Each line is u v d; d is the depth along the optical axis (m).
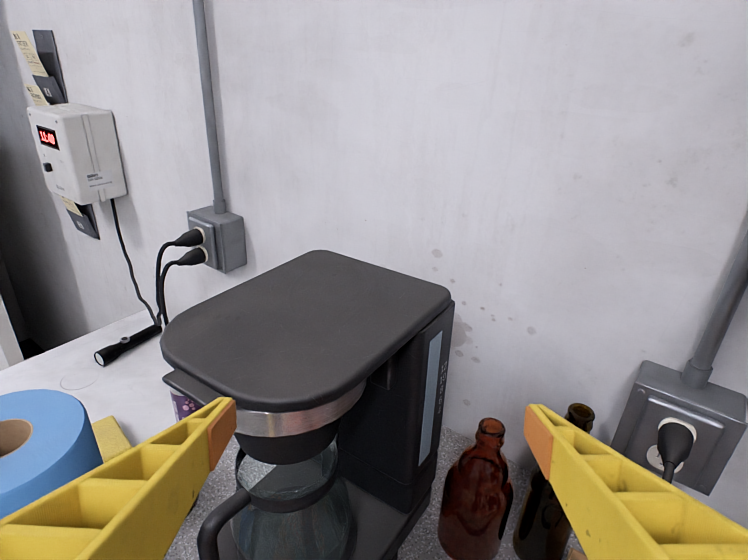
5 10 1.213
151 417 0.844
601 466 0.103
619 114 0.470
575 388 0.606
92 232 1.319
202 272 1.063
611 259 0.524
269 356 0.374
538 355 0.622
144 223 1.149
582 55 0.471
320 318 0.427
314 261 0.538
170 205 1.046
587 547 0.095
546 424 0.122
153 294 1.256
